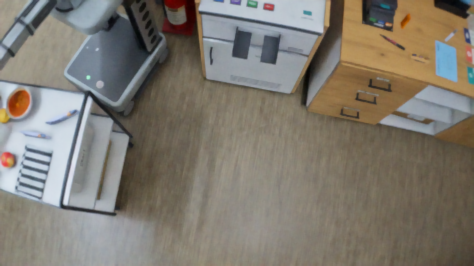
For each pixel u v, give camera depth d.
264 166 2.533
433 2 1.831
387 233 2.445
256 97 2.632
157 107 2.606
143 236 2.423
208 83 2.648
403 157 2.559
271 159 2.543
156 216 2.452
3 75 2.649
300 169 2.532
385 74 1.757
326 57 2.085
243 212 2.467
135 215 2.451
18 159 1.610
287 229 2.448
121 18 2.463
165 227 2.439
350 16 1.786
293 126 2.593
